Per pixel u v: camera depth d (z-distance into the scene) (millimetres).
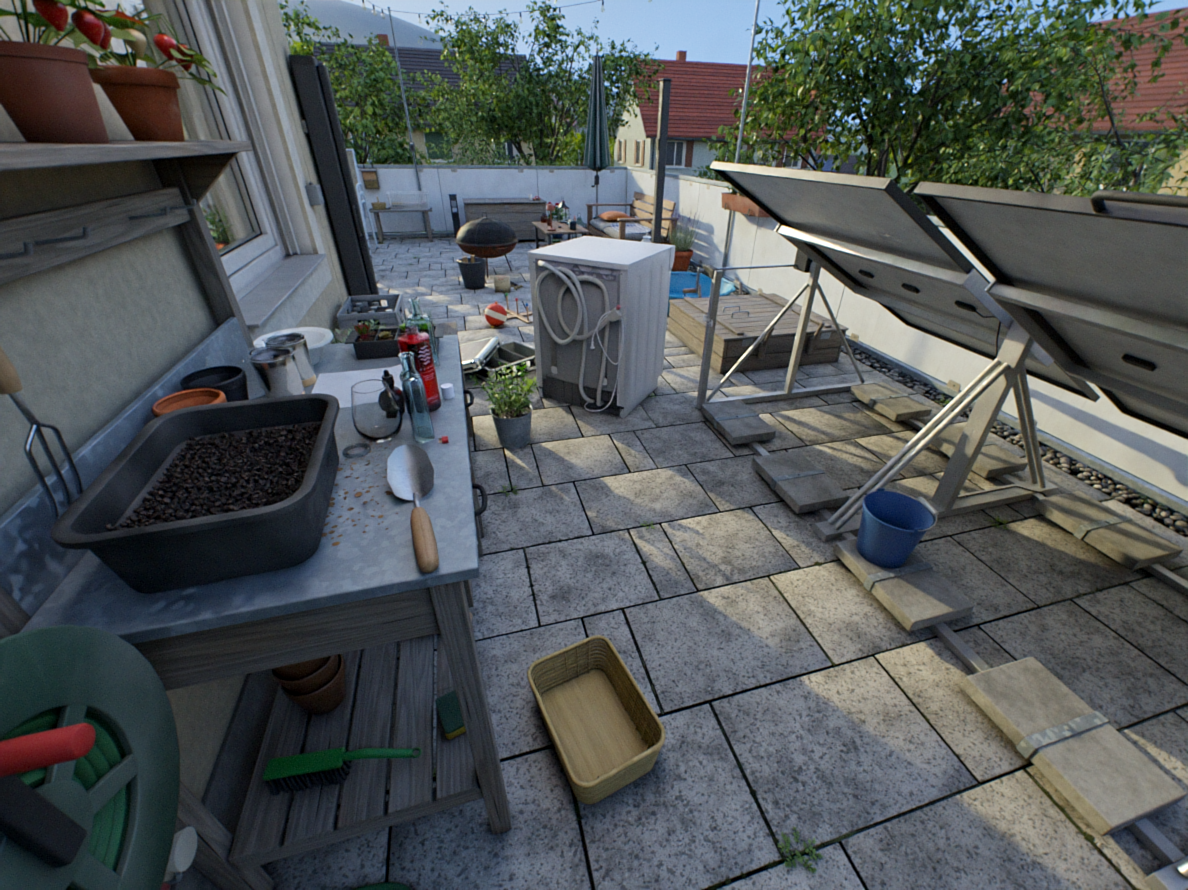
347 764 1063
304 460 813
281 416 887
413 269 6114
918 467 2558
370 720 1162
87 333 860
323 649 740
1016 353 1816
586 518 2172
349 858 1135
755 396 3144
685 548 2019
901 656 1611
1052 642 1668
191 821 859
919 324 3012
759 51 9919
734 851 1160
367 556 722
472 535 764
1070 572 1946
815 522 2173
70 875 457
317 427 880
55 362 785
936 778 1301
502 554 1971
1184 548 2076
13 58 627
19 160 525
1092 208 957
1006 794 1274
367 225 7755
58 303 808
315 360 1310
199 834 875
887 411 2950
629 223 7042
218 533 628
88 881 474
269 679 1296
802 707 1459
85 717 507
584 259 2561
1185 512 2210
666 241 6410
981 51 9197
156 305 1064
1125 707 1477
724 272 5773
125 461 708
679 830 1194
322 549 733
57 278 813
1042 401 2711
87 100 693
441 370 1299
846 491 2372
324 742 1118
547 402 3111
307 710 1148
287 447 837
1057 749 1291
